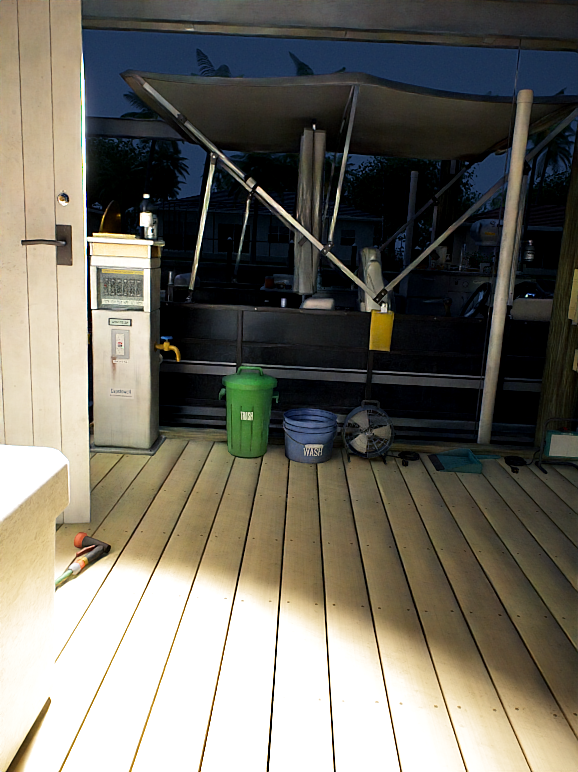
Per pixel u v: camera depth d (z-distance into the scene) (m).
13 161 1.961
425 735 1.352
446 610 1.837
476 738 1.351
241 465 2.976
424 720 1.396
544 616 1.831
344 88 4.210
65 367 2.125
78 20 1.911
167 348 3.059
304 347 3.942
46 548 1.293
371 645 1.654
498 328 3.472
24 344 2.085
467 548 2.239
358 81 3.637
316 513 2.473
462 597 1.912
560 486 2.913
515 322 3.873
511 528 2.426
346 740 1.327
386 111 4.685
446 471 3.033
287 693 1.459
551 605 1.893
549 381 3.449
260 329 3.946
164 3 3.097
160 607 1.778
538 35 3.046
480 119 4.550
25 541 1.122
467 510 2.579
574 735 1.374
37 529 1.173
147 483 2.693
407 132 5.231
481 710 1.436
